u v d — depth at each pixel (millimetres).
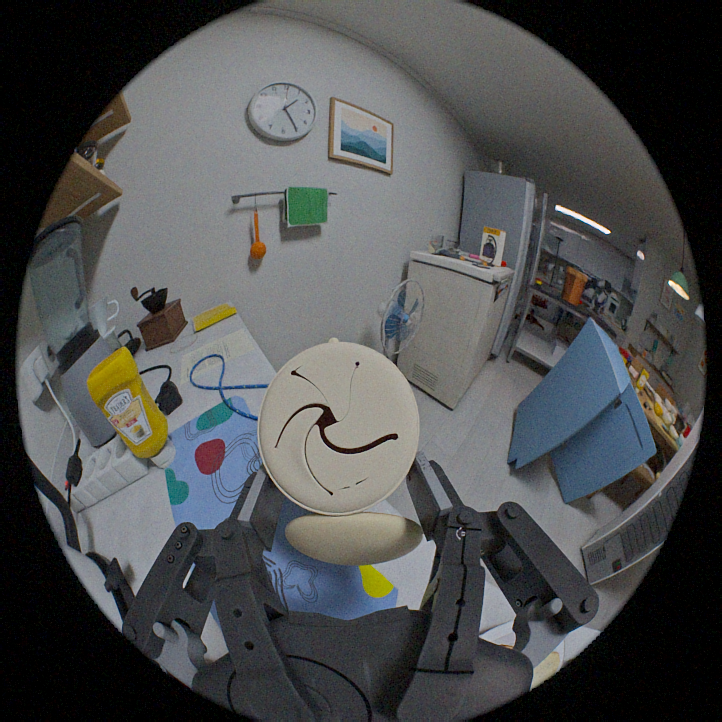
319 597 93
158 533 88
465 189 1345
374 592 99
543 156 806
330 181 698
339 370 89
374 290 1212
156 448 139
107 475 78
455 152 1113
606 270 1694
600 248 1640
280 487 69
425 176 1046
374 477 69
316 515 67
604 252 1583
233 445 203
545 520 612
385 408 81
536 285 1402
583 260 2142
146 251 334
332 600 92
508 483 877
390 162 809
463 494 881
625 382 309
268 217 615
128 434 106
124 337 361
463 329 1086
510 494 818
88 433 90
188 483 149
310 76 305
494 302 1038
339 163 672
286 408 82
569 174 755
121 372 95
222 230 517
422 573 110
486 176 1128
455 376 1241
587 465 545
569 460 697
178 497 131
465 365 1155
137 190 197
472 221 1458
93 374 68
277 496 79
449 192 1303
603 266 1733
